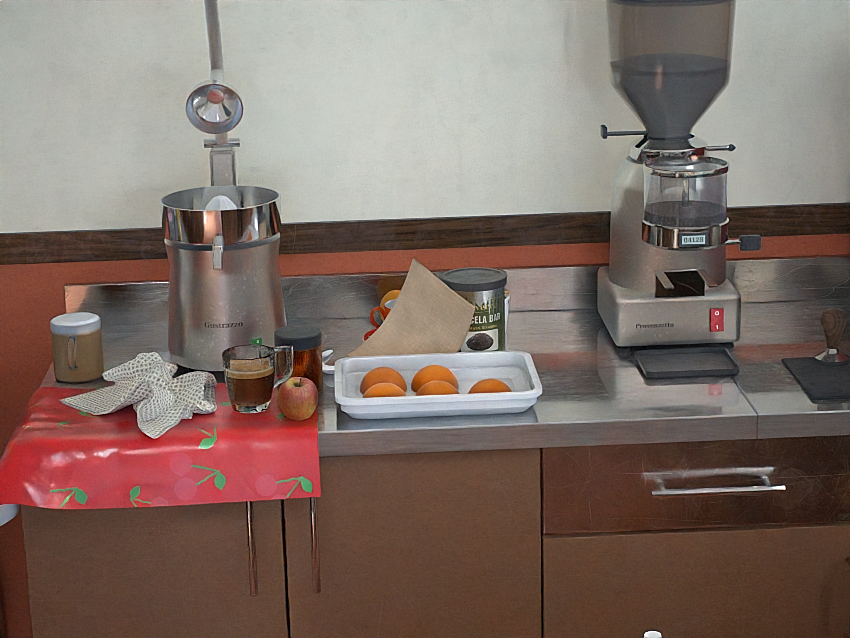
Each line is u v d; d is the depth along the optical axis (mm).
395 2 3096
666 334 2965
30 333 3225
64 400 2803
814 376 2820
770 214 3218
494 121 3161
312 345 2789
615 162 3192
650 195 2927
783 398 2741
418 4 3098
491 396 2668
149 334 3161
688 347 3005
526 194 3200
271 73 3119
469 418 2689
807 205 3218
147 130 3135
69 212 3168
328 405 2764
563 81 3148
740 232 3225
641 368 2898
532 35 3123
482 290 2884
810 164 3211
